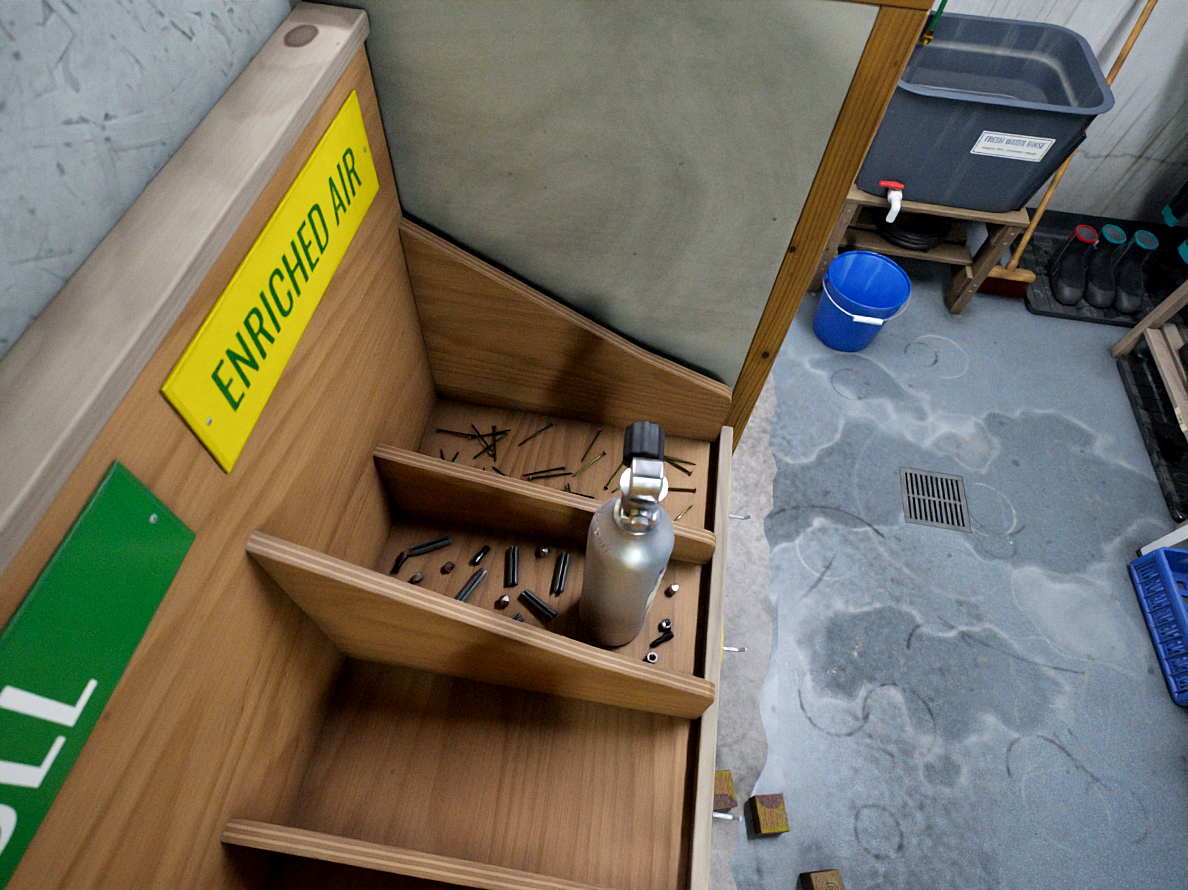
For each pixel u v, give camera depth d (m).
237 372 0.472
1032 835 1.597
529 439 0.970
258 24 0.528
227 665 0.529
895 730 1.709
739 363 0.902
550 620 0.825
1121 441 2.240
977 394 2.320
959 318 2.515
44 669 0.346
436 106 0.659
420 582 0.849
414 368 0.874
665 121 0.635
